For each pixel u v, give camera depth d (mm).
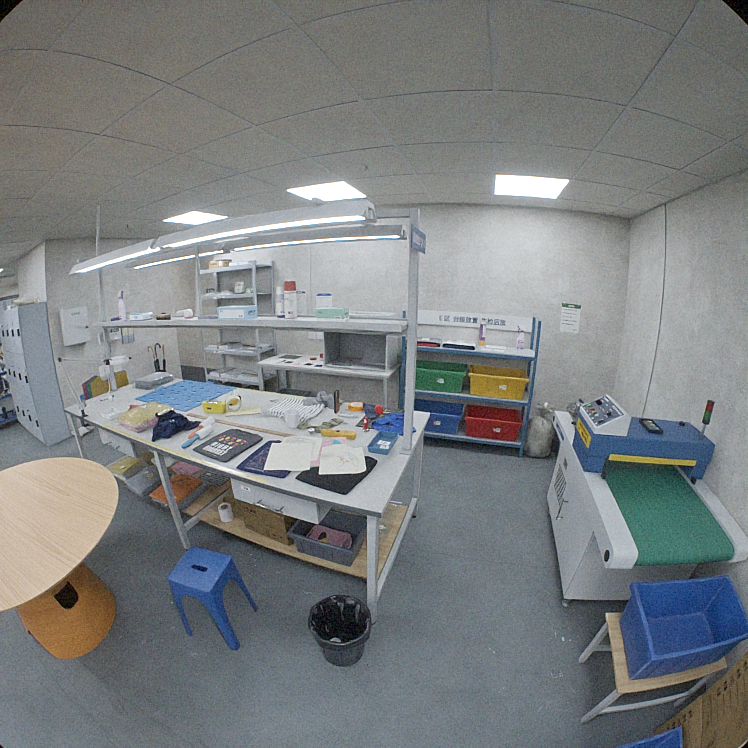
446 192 2760
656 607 924
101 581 1409
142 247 1554
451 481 2904
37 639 819
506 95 1041
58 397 3138
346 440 1835
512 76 887
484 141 1571
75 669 849
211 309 6022
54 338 3001
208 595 1196
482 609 1584
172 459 2703
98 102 761
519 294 3205
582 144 1340
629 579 1302
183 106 1038
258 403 2367
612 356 3026
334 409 2188
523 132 1371
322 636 1252
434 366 3687
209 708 941
